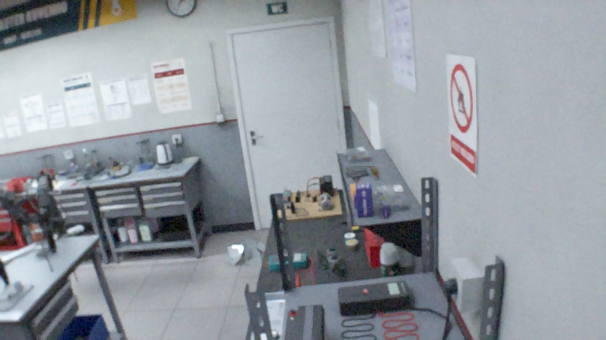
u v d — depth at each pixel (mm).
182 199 3932
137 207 3957
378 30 1820
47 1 3842
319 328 903
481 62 718
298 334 891
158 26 3968
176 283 3699
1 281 2059
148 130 4296
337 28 3997
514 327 673
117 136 4312
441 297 1125
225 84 4159
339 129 4308
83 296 3577
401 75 1448
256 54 4073
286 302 1194
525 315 627
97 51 4029
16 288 1861
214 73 4105
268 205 4562
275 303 1713
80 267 4142
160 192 3910
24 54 4010
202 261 4064
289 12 3947
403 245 1389
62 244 2495
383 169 1795
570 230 481
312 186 4497
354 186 1511
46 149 4347
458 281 853
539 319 577
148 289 3632
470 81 783
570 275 485
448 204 1050
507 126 646
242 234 4574
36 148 4341
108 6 3886
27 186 3989
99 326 2608
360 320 1078
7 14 3862
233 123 4283
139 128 4288
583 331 454
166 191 3907
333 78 4151
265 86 4172
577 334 468
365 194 1329
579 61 420
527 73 552
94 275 3954
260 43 4040
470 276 832
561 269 508
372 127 2508
